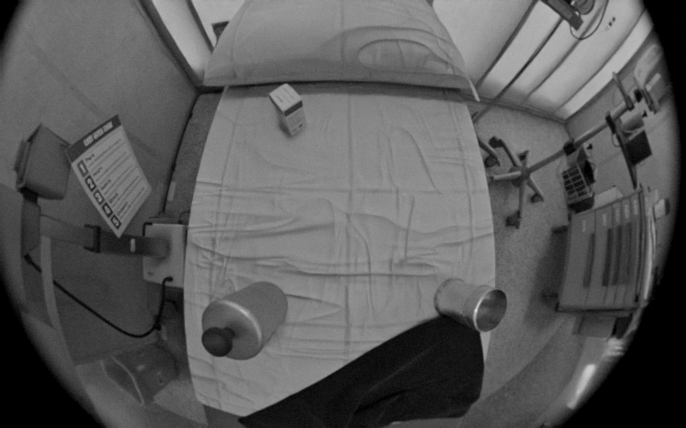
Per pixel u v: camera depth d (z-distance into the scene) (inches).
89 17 11.60
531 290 30.08
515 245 35.40
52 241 8.78
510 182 41.66
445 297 10.54
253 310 7.16
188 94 47.47
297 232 13.62
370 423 6.51
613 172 24.27
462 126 16.93
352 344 10.54
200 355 9.29
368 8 14.22
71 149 8.41
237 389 8.36
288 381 9.14
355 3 14.42
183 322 29.05
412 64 14.79
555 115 48.00
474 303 7.70
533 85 39.65
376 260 12.89
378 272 12.57
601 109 28.76
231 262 12.64
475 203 14.20
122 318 18.54
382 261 12.85
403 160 15.67
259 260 12.80
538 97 43.29
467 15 28.29
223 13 30.79
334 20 13.73
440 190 14.72
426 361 9.51
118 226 13.70
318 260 12.91
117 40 20.17
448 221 13.79
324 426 6.58
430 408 7.02
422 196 14.57
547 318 25.17
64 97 11.84
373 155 15.81
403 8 14.59
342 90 18.25
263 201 14.41
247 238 13.36
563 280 24.01
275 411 7.61
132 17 21.61
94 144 11.46
